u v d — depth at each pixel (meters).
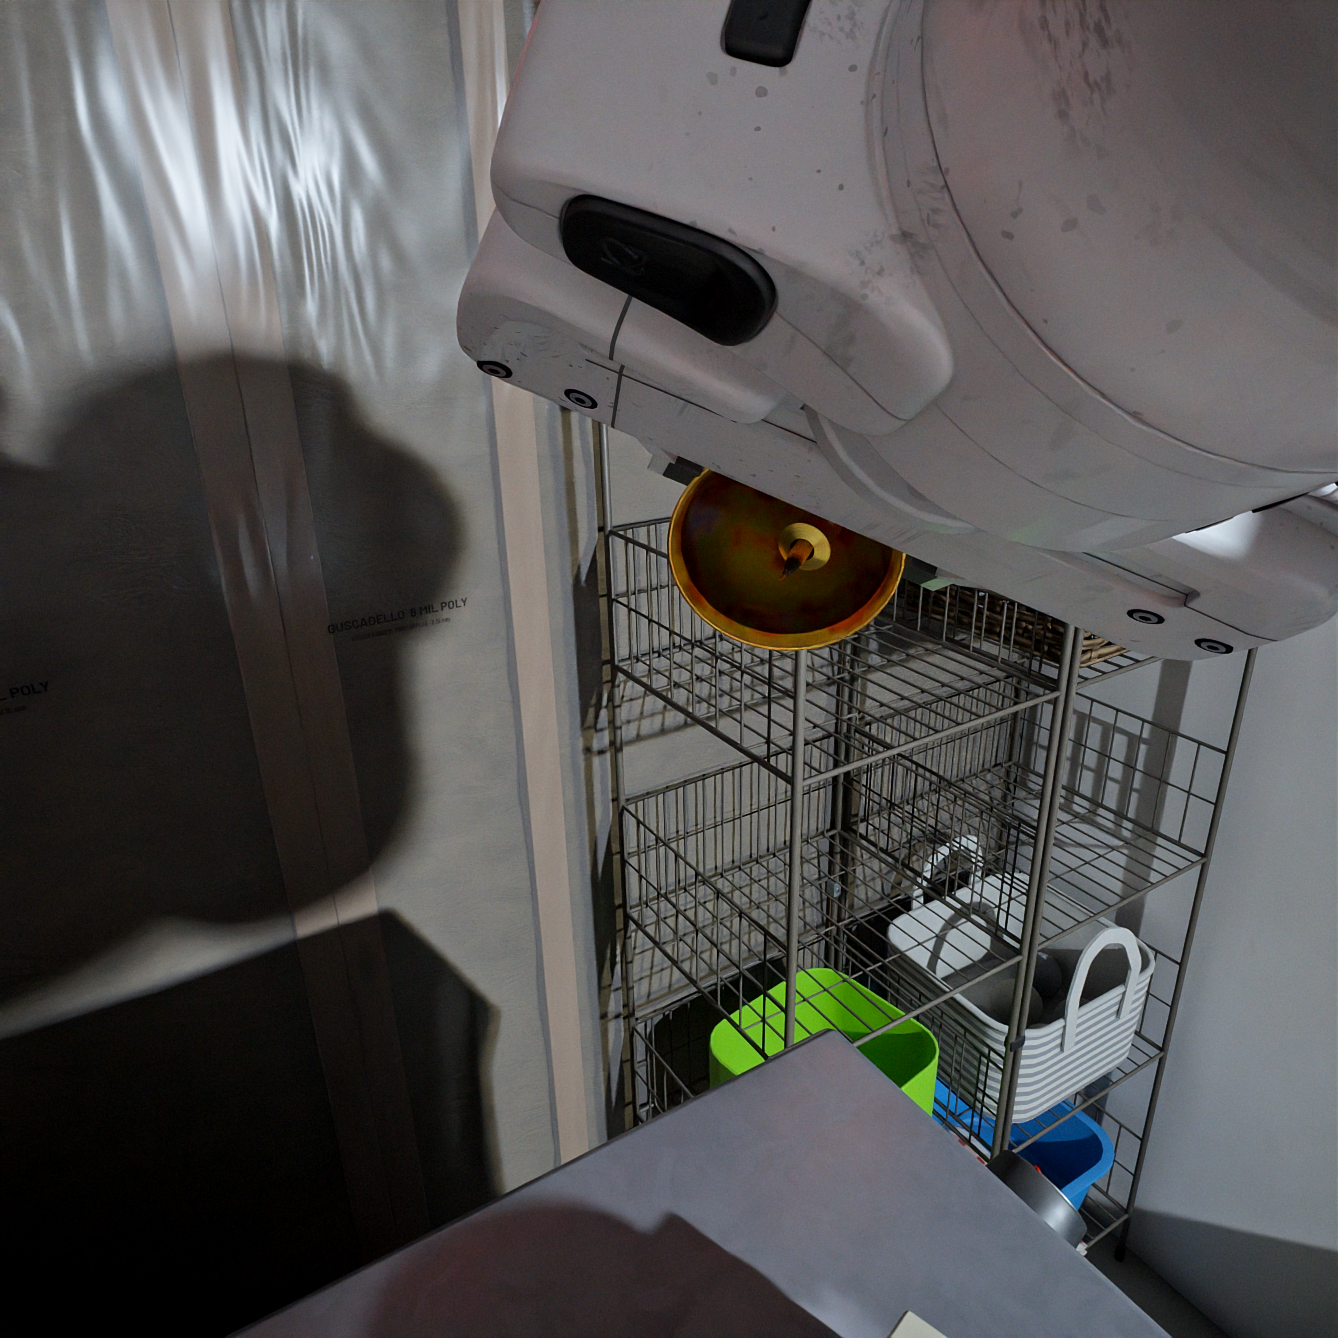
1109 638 0.260
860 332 0.125
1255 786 1.152
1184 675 1.196
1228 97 0.078
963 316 0.115
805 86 0.123
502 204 0.139
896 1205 0.444
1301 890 1.133
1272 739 1.122
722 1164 0.466
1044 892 1.017
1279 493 0.122
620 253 0.138
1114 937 1.162
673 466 0.284
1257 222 0.084
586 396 0.231
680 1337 0.393
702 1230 0.435
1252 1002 1.217
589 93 0.127
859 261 0.119
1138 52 0.083
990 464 0.133
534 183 0.130
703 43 0.126
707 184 0.123
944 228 0.110
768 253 0.123
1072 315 0.102
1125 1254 1.473
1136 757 1.248
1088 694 1.320
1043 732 1.399
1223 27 0.074
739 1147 0.474
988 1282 0.411
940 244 0.112
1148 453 0.114
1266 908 1.174
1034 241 0.100
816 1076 0.514
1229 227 0.086
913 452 0.144
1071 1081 1.226
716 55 0.125
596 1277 0.416
